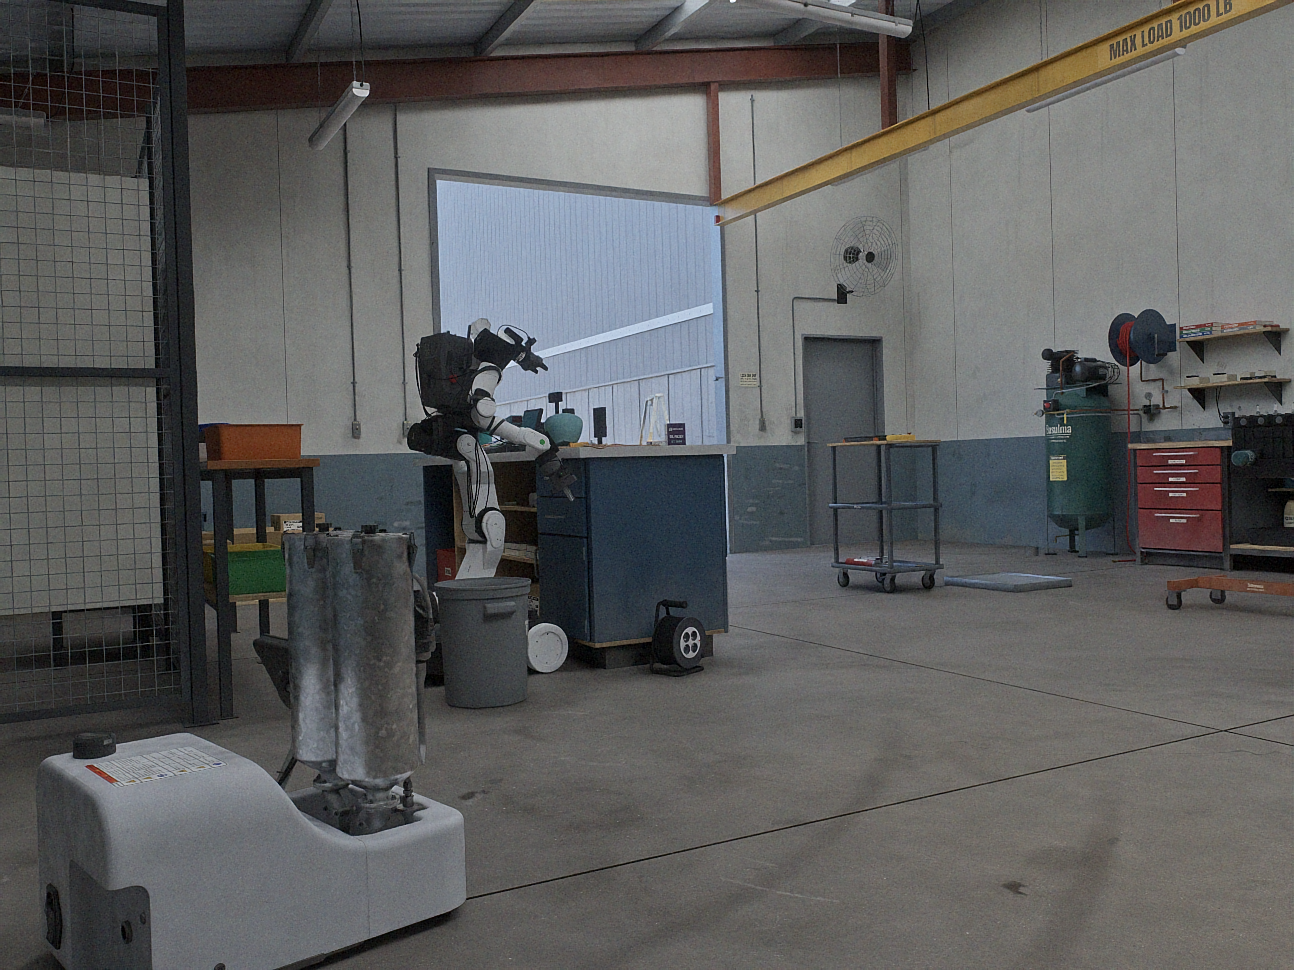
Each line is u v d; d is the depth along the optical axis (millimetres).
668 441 4779
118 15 7054
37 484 3543
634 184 9688
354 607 1972
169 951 1677
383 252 8631
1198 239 8354
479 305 22818
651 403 15153
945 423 10822
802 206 10550
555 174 9330
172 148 3699
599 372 17807
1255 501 7625
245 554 4293
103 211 3636
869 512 11063
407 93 8611
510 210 21078
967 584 6967
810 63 10460
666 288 15743
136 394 3681
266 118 8218
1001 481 10192
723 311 10107
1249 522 7593
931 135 7469
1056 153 9514
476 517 4529
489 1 8075
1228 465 7423
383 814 2033
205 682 3728
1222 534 7456
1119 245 8979
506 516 5521
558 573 4714
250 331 8159
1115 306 9032
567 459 4591
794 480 10488
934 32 10781
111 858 1627
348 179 8487
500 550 4564
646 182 9745
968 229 10463
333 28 8060
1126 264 8926
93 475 3619
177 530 3700
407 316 8720
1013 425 10046
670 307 15660
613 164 9591
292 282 8303
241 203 8132
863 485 11028
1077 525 8811
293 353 8305
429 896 1981
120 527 3656
